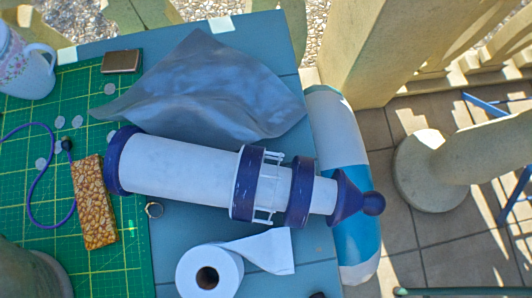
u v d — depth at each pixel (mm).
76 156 367
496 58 857
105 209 333
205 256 280
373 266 486
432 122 937
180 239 340
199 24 425
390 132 932
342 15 645
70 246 335
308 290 323
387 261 818
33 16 457
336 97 529
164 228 344
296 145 371
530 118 458
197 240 340
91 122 381
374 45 562
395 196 871
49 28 509
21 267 230
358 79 710
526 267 798
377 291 794
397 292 773
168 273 329
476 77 949
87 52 417
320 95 530
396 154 880
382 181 885
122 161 285
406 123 937
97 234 325
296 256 334
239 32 420
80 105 388
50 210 347
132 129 304
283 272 327
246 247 300
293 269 326
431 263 812
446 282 794
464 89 971
